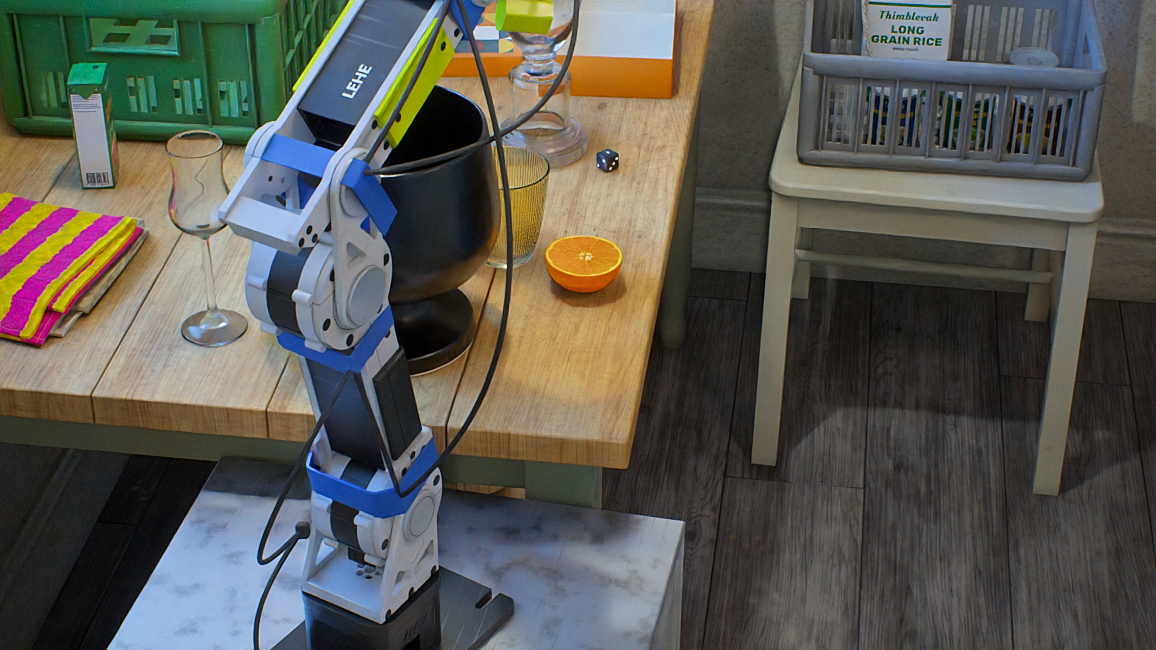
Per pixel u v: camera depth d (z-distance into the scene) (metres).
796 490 2.914
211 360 1.868
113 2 2.109
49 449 2.700
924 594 2.733
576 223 2.067
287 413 1.805
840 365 3.167
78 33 2.140
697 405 3.081
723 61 3.203
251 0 2.093
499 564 1.761
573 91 2.288
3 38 2.145
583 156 2.179
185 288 1.966
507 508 1.823
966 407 3.078
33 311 1.892
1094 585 2.748
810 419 3.053
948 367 3.164
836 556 2.796
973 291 3.340
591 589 1.735
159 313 1.931
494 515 1.815
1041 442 2.864
